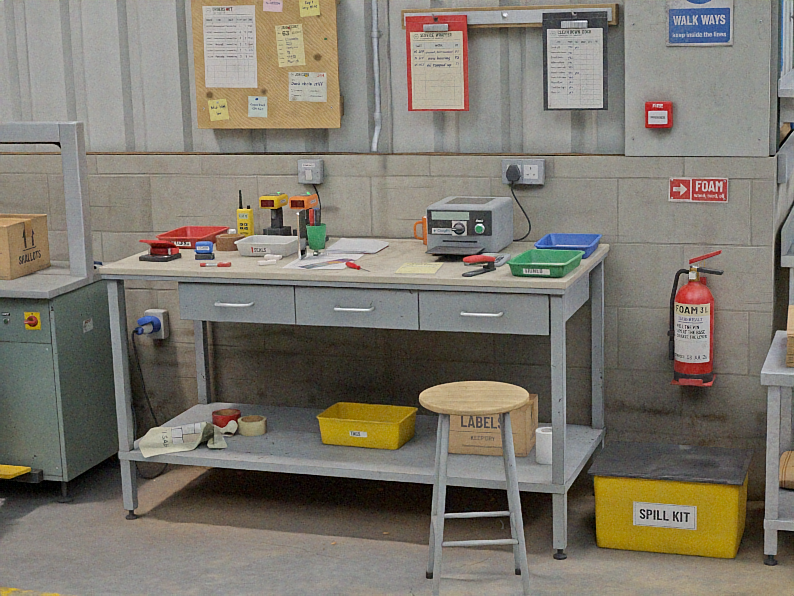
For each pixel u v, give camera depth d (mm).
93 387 5500
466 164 5274
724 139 4966
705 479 4613
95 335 5500
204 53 5496
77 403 5395
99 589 4588
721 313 5088
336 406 5293
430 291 4668
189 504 5341
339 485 5501
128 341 5868
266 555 4829
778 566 4590
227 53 5466
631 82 5028
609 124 5141
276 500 5355
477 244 4953
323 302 4795
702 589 4436
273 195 5328
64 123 5309
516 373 5372
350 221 5460
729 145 4965
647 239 5119
